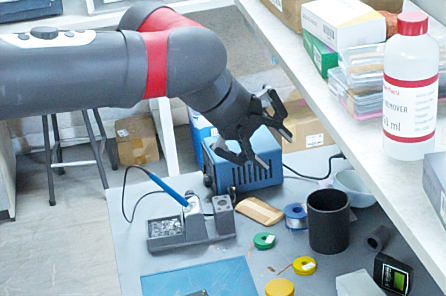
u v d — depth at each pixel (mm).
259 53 3538
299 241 1480
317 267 1409
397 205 846
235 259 1446
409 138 903
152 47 905
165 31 934
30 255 2840
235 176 1601
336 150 1758
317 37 1168
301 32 1282
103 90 877
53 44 849
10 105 829
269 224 1528
